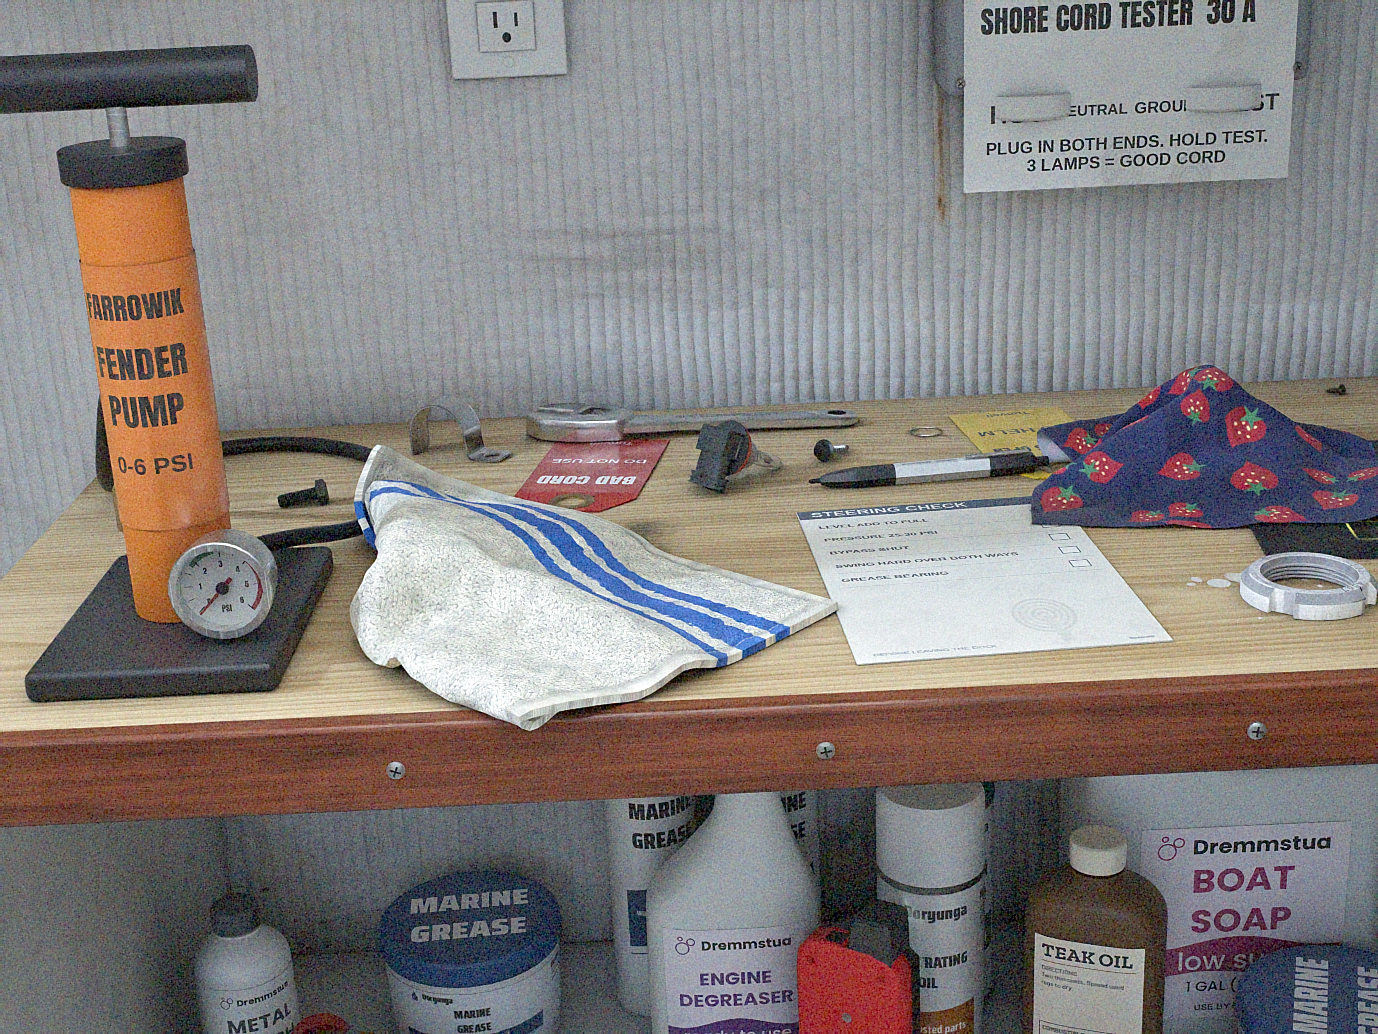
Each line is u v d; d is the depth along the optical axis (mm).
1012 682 791
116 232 798
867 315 1186
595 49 1129
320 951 1338
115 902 1064
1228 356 1197
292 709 799
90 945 1019
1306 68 1079
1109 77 1078
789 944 1109
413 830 1306
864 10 1123
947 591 886
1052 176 1097
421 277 1174
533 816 1303
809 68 1134
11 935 906
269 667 812
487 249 1169
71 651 834
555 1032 1226
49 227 1162
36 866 944
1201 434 1012
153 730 783
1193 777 1112
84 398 1199
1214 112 1085
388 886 1320
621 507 1026
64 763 782
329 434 1184
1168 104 1084
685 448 1121
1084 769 788
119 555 990
